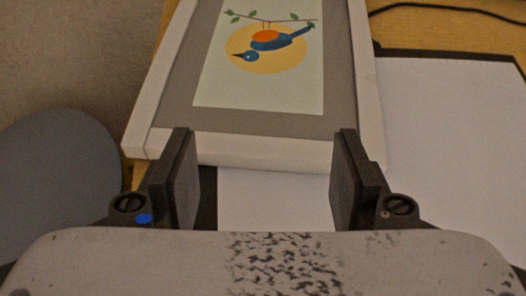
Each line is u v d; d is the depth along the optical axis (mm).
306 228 237
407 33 359
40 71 628
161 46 313
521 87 312
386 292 54
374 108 273
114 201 99
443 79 313
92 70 644
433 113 291
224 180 257
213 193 252
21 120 598
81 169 540
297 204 247
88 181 528
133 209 97
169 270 59
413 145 273
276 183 256
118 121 769
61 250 62
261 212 244
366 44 314
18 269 56
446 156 267
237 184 255
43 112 608
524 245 221
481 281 55
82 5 526
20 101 686
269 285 56
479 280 55
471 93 305
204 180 257
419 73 317
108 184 526
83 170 539
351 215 109
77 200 510
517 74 323
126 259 61
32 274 56
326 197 249
